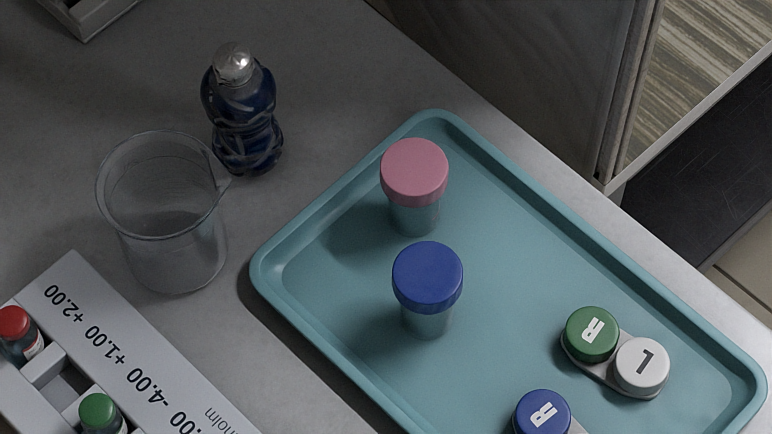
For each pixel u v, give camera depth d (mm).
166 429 856
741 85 1759
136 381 870
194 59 1003
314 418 879
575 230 924
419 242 859
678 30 1185
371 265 923
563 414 854
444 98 986
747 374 878
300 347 901
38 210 949
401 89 990
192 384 869
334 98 987
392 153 888
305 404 884
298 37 1011
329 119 979
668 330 900
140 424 858
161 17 1020
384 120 978
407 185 877
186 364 875
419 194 874
